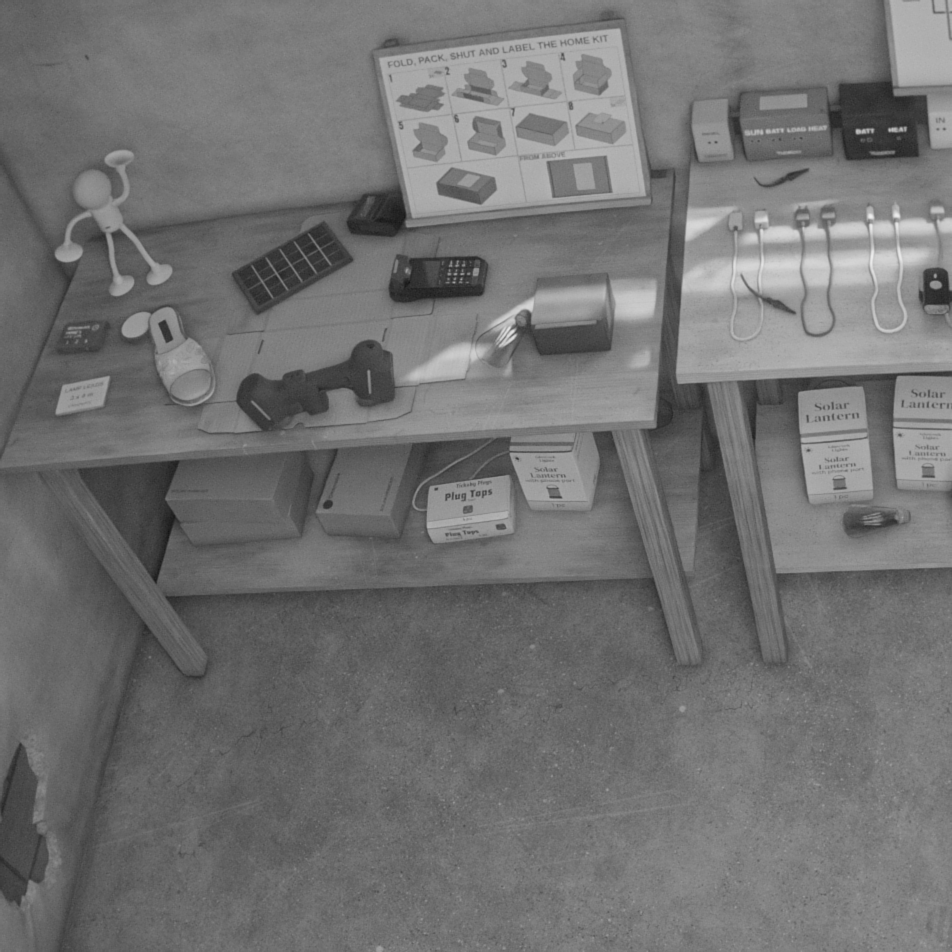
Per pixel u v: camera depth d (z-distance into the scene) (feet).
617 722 9.984
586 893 9.361
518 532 10.167
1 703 9.410
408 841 9.833
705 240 8.111
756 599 9.381
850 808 9.278
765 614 9.506
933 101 7.994
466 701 10.327
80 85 8.835
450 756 10.117
